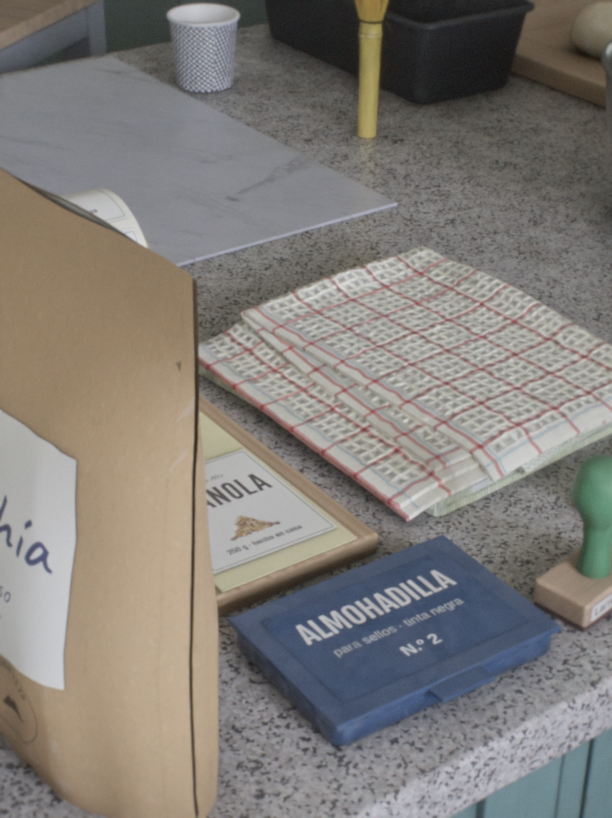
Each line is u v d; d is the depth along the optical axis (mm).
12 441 552
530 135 1261
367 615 686
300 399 855
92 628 551
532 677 675
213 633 570
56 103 1305
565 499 797
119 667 553
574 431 815
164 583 535
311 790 614
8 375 554
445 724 648
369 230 1091
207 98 1328
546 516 784
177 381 496
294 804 607
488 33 1313
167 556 529
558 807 780
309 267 1036
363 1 1201
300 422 835
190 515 521
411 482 783
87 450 524
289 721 649
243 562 722
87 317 525
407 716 649
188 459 509
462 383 847
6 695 606
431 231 1091
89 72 1377
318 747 635
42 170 1174
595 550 706
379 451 807
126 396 511
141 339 505
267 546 733
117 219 839
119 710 564
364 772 623
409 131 1265
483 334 898
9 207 554
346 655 662
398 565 719
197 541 531
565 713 661
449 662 659
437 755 632
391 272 962
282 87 1356
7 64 1528
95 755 584
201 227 1085
